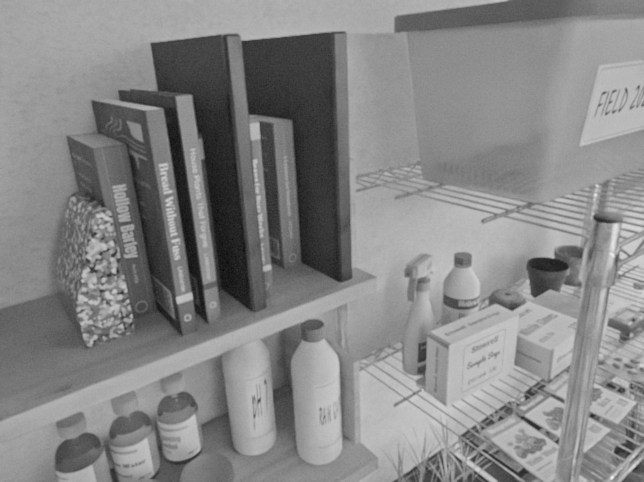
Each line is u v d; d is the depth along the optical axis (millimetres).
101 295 507
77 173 597
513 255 1289
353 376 735
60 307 609
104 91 620
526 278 1279
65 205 627
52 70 583
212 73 506
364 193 923
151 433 713
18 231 605
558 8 529
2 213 590
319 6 766
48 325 568
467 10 613
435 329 918
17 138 580
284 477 727
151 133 456
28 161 592
